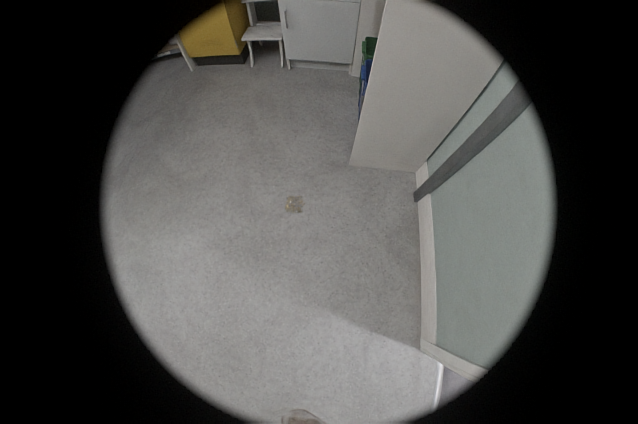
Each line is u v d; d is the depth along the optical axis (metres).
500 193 0.561
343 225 1.081
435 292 0.863
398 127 0.872
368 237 1.063
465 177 0.746
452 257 0.780
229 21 1.151
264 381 0.817
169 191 1.119
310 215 1.095
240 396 0.784
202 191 1.125
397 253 1.039
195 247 1.015
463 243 0.722
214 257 1.002
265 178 1.164
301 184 1.158
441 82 0.636
